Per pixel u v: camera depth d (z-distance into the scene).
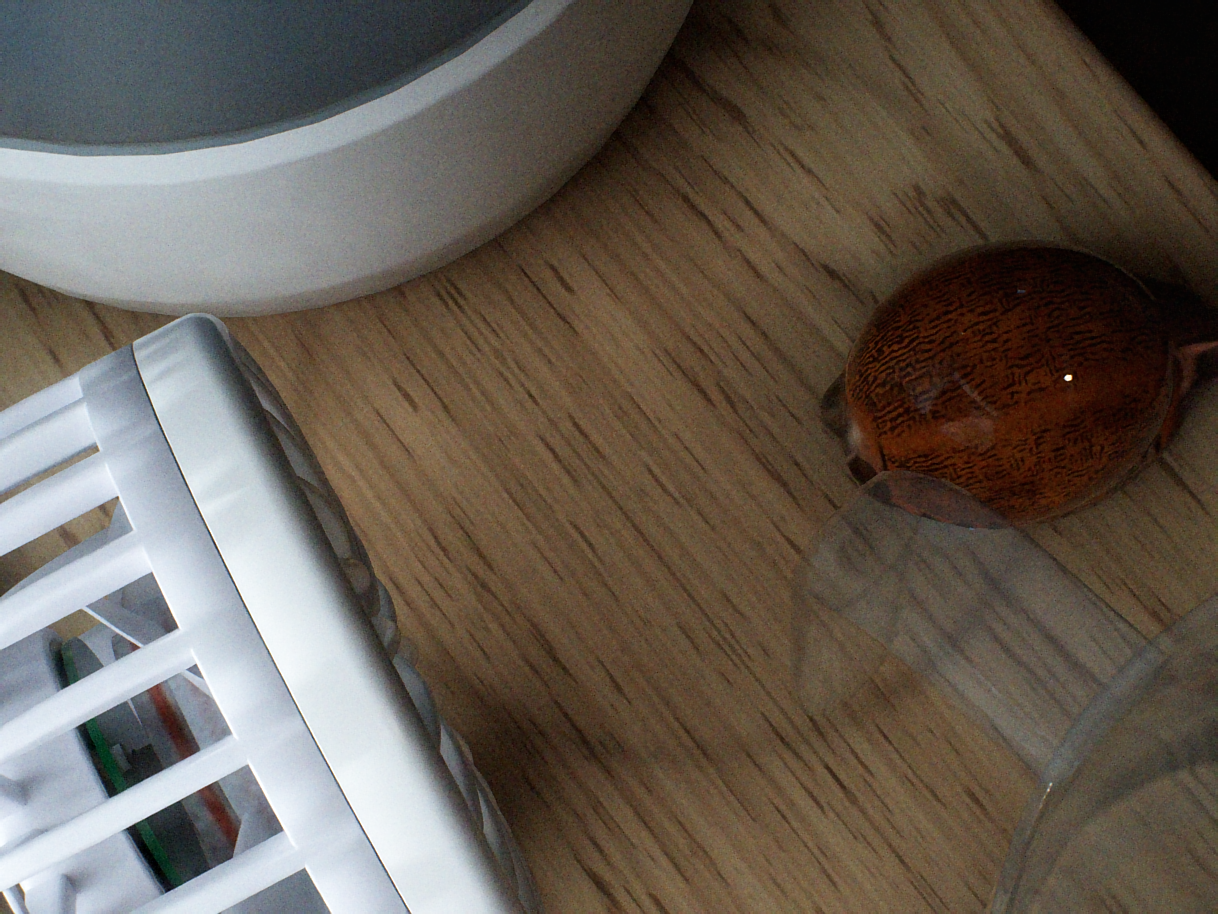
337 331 0.474
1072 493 0.435
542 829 0.449
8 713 0.277
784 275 0.473
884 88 0.481
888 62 0.482
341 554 0.279
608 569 0.460
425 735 0.254
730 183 0.478
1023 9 0.484
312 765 0.250
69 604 0.256
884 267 0.472
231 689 0.250
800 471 0.463
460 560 0.462
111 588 0.258
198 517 0.256
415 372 0.471
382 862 0.254
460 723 0.455
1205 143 1.237
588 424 0.467
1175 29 1.252
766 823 0.448
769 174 0.478
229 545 0.254
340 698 0.251
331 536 0.274
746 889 0.445
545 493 0.464
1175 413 0.448
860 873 0.445
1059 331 0.424
